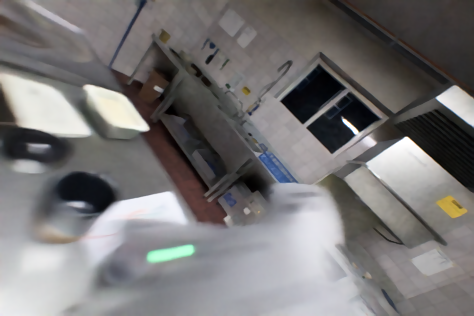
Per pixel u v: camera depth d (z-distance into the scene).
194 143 2.508
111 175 0.417
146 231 0.100
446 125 1.253
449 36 1.325
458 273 1.718
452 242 1.728
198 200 2.066
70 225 0.241
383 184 1.325
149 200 0.449
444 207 1.254
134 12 2.061
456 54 1.376
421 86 1.784
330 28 2.097
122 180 0.430
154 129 2.420
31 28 0.520
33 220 0.247
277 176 1.807
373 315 1.522
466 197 1.208
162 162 2.051
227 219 2.109
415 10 1.379
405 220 1.345
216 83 2.735
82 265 0.272
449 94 1.136
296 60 2.265
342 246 1.994
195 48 2.902
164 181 0.539
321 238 0.070
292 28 2.273
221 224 2.079
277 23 2.348
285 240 0.051
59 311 0.226
